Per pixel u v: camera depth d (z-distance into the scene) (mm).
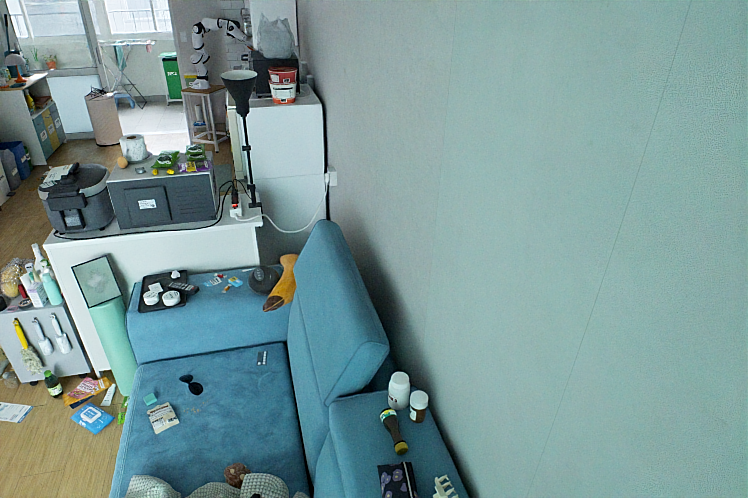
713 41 421
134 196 2066
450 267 1114
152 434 1723
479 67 861
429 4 1044
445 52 995
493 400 970
